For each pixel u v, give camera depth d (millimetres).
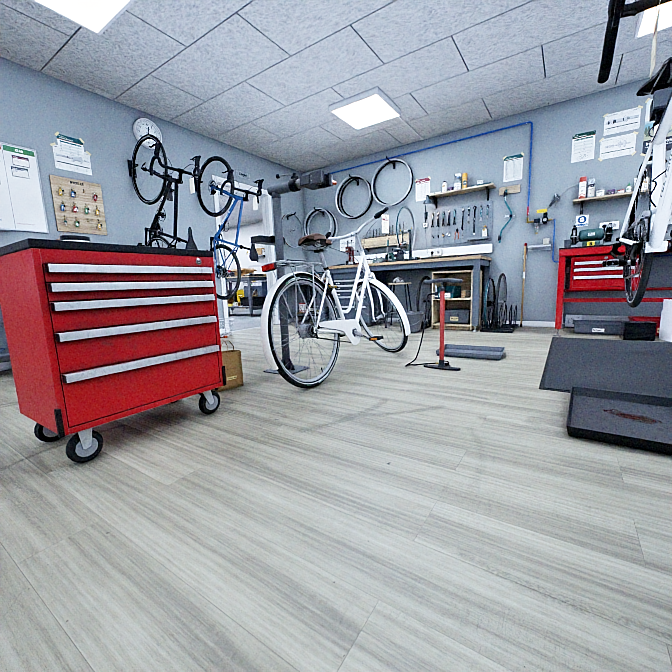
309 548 824
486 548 803
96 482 1146
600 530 847
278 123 4180
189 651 599
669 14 2559
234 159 4833
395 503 979
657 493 980
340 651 590
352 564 772
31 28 2552
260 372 2546
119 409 1328
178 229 4199
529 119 4098
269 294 1872
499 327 4094
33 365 1241
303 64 3084
